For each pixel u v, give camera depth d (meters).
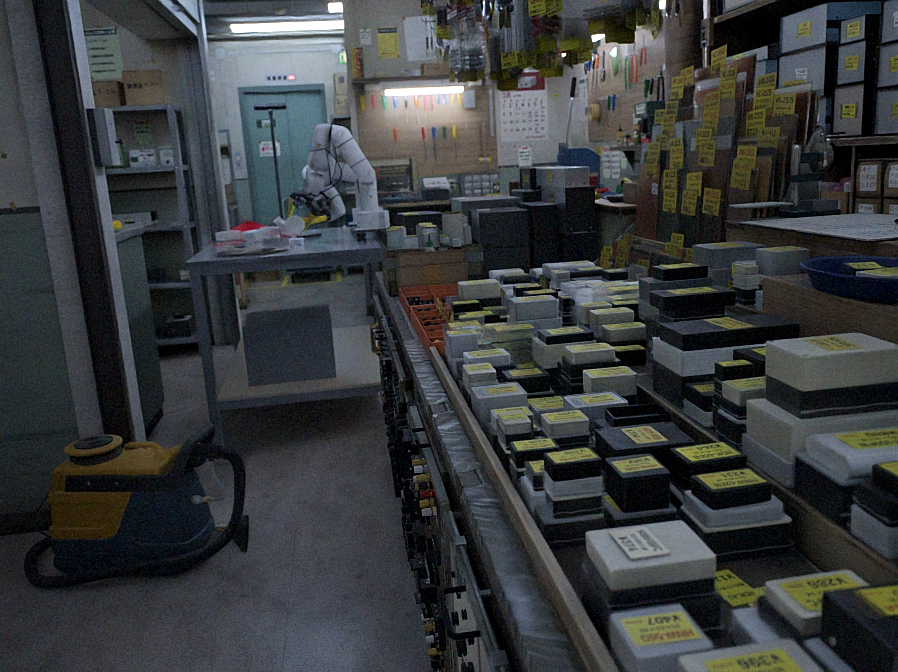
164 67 4.945
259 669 1.843
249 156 8.348
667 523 0.654
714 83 1.897
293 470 3.047
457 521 1.085
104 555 2.294
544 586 0.707
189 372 4.656
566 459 0.758
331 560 2.333
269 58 8.184
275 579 2.244
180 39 4.897
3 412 2.549
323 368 3.447
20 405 2.552
